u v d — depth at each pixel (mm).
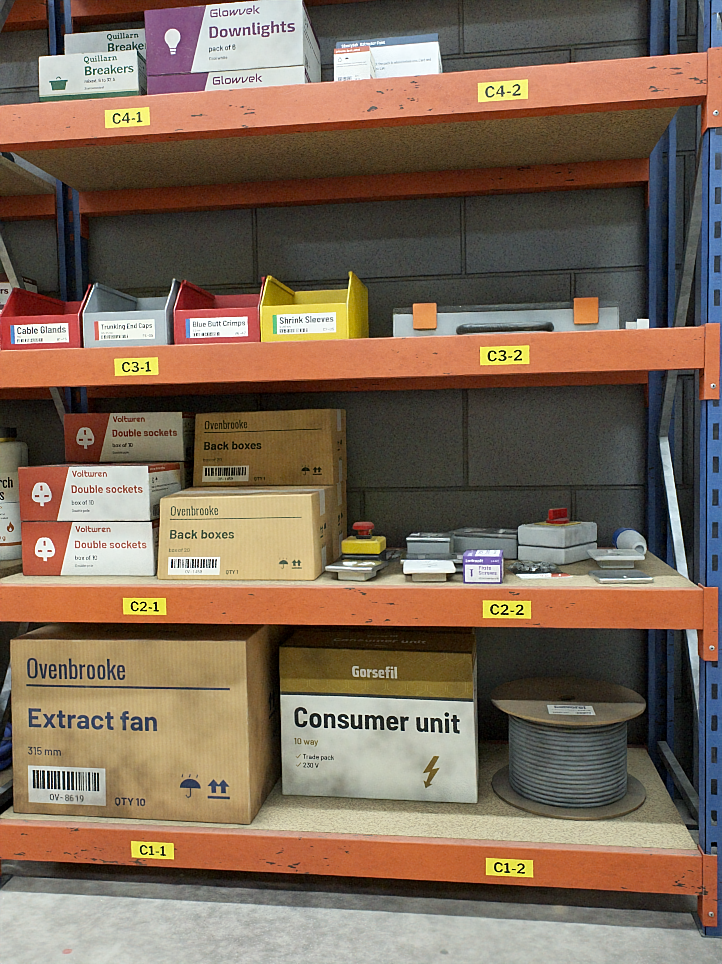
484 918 1460
